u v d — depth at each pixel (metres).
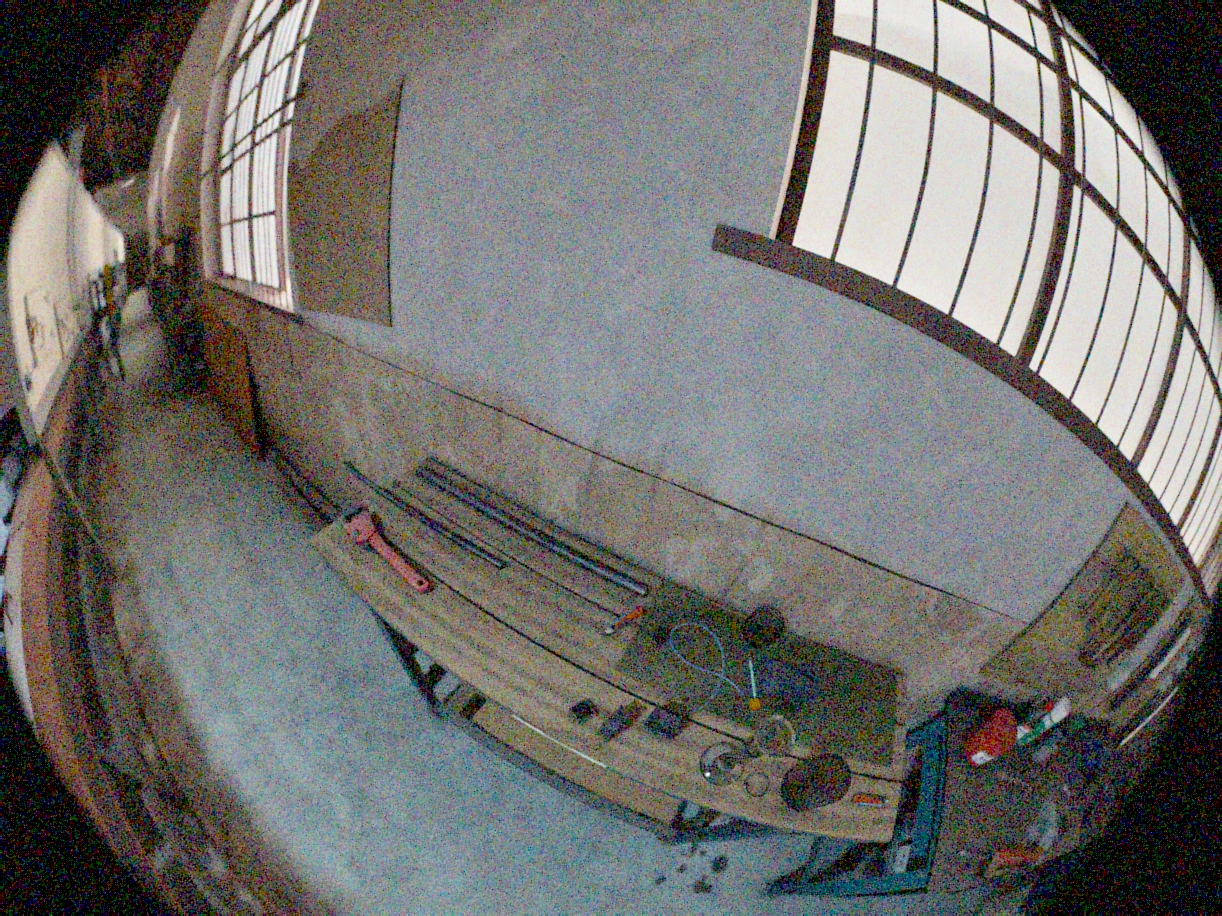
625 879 0.798
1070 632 0.385
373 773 0.954
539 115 0.528
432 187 0.692
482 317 0.800
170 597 1.108
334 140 0.725
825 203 0.545
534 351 0.781
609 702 0.638
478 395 0.915
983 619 0.543
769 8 0.278
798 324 0.532
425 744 1.115
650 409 0.723
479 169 0.629
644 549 0.900
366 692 1.213
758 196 0.466
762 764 0.544
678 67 0.400
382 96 0.603
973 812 0.340
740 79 0.376
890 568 0.624
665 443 0.743
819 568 0.705
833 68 0.387
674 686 0.676
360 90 0.617
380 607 0.703
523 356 0.800
